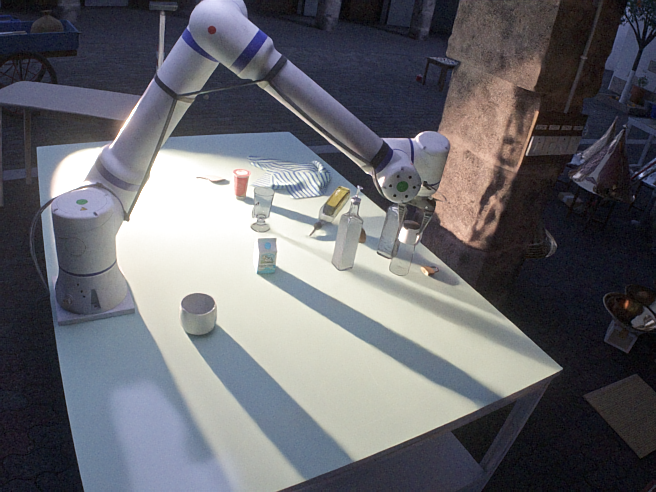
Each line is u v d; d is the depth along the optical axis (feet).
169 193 6.369
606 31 5.677
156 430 3.406
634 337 8.929
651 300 9.979
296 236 5.967
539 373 4.559
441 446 5.764
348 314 4.885
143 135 4.133
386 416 3.872
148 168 4.171
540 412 7.506
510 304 9.958
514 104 5.869
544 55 5.385
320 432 3.645
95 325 4.167
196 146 7.810
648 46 37.880
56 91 9.401
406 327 4.855
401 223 5.319
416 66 31.024
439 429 3.896
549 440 7.038
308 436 3.597
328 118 3.772
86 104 8.947
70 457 5.590
